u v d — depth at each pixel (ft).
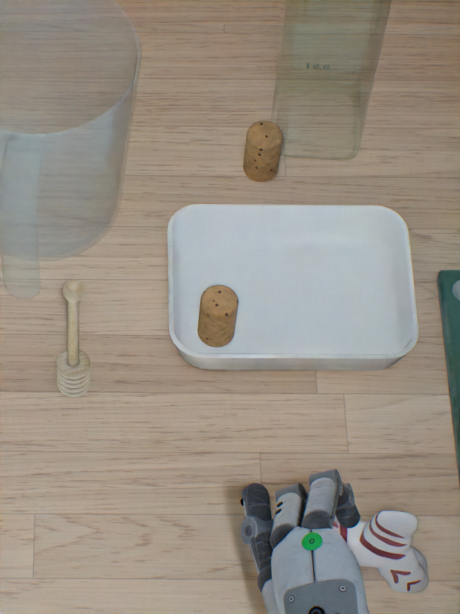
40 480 3.432
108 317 3.625
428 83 3.949
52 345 3.589
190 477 3.439
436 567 3.346
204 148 3.849
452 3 3.966
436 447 3.478
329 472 2.932
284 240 3.705
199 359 3.484
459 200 3.785
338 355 3.470
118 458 3.458
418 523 3.393
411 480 3.440
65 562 3.344
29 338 3.597
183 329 3.586
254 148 3.709
